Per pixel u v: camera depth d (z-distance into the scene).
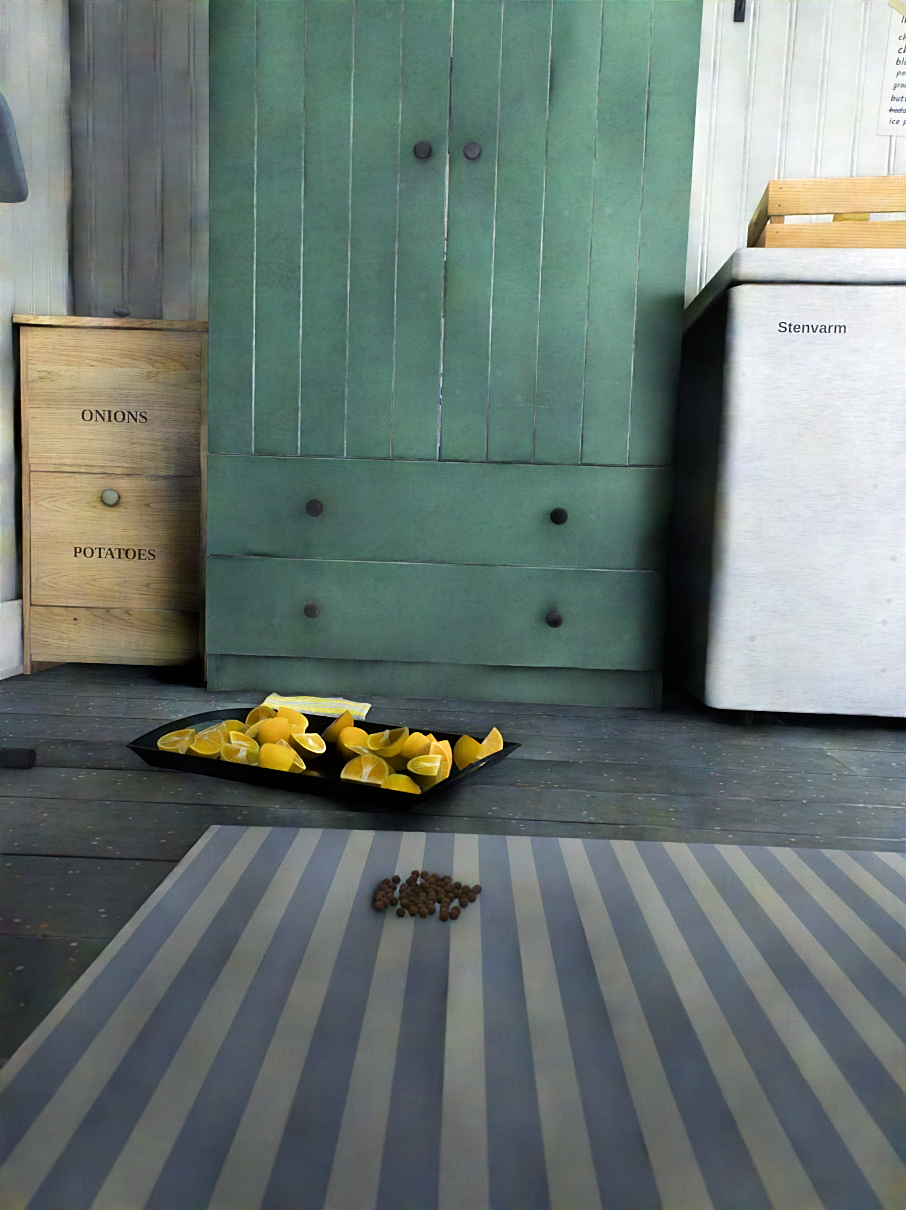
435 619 1.902
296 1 1.818
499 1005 0.708
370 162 1.835
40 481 2.062
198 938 0.803
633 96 1.801
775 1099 0.606
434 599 1.899
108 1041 0.646
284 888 0.915
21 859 0.995
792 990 0.749
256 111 1.843
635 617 1.882
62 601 2.082
